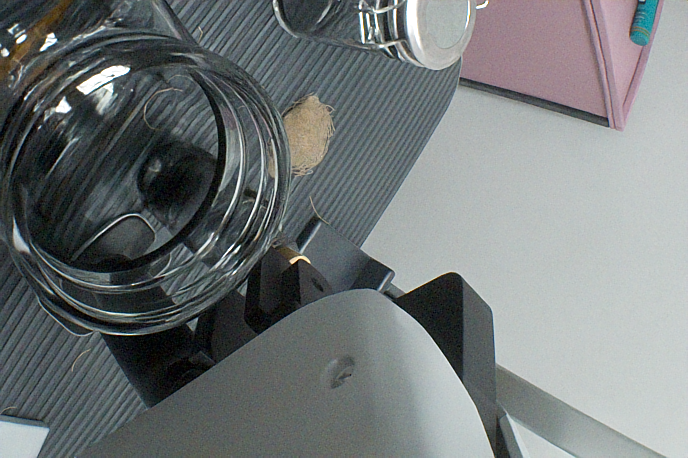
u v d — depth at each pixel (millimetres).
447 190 965
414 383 56
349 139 326
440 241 914
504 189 886
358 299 75
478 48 871
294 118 295
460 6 207
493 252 834
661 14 820
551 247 767
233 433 65
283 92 285
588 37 630
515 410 246
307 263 154
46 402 246
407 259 937
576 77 730
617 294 646
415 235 955
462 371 71
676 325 549
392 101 341
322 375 64
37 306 231
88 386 260
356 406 55
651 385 526
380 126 340
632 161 739
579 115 802
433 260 902
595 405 570
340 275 344
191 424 75
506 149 927
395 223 999
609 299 651
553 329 688
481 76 951
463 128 1017
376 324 68
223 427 68
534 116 922
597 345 624
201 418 74
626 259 665
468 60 932
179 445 71
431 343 71
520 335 719
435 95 368
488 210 885
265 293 133
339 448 50
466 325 80
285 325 82
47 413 247
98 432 272
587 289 685
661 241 635
